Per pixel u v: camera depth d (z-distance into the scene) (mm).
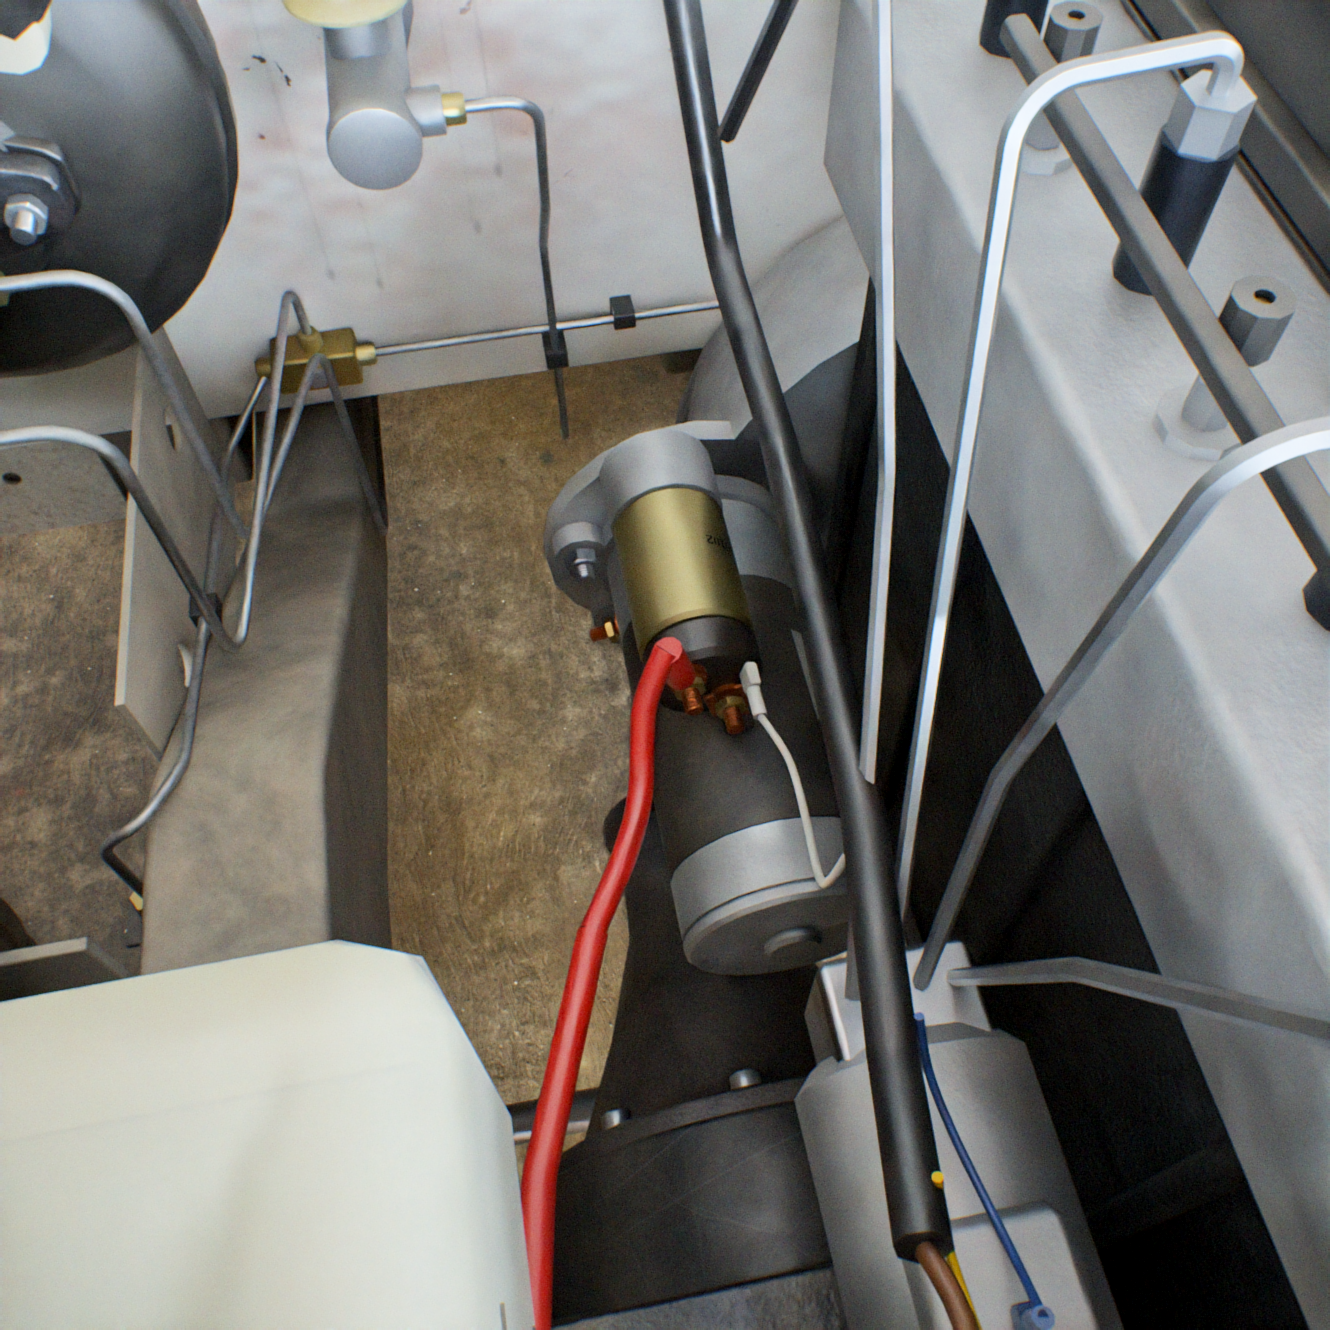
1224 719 254
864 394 532
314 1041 183
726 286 524
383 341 657
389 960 197
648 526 537
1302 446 209
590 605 690
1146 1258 396
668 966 733
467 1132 193
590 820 1267
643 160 595
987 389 342
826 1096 405
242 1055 182
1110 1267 429
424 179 581
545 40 535
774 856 507
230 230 584
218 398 668
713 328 695
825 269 601
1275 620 264
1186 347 268
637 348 696
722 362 636
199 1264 167
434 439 1556
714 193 518
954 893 373
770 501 629
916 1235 303
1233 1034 266
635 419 1571
